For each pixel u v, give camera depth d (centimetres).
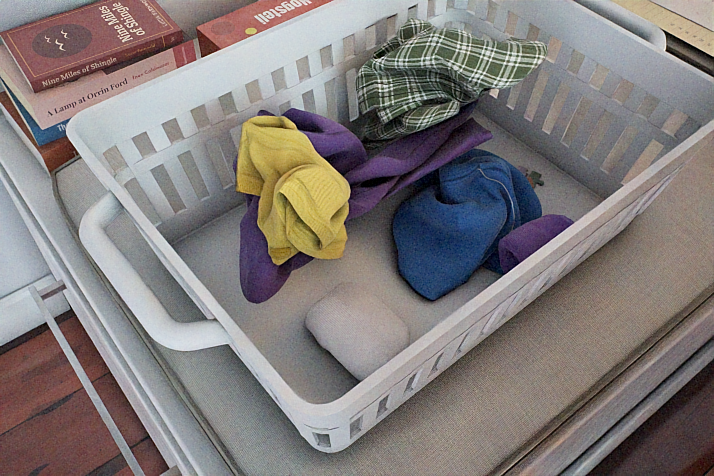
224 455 55.1
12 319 109.4
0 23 80.3
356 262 66.2
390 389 46.8
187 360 60.5
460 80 61.4
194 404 57.8
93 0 85.6
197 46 96.9
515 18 94.1
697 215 71.6
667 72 61.5
